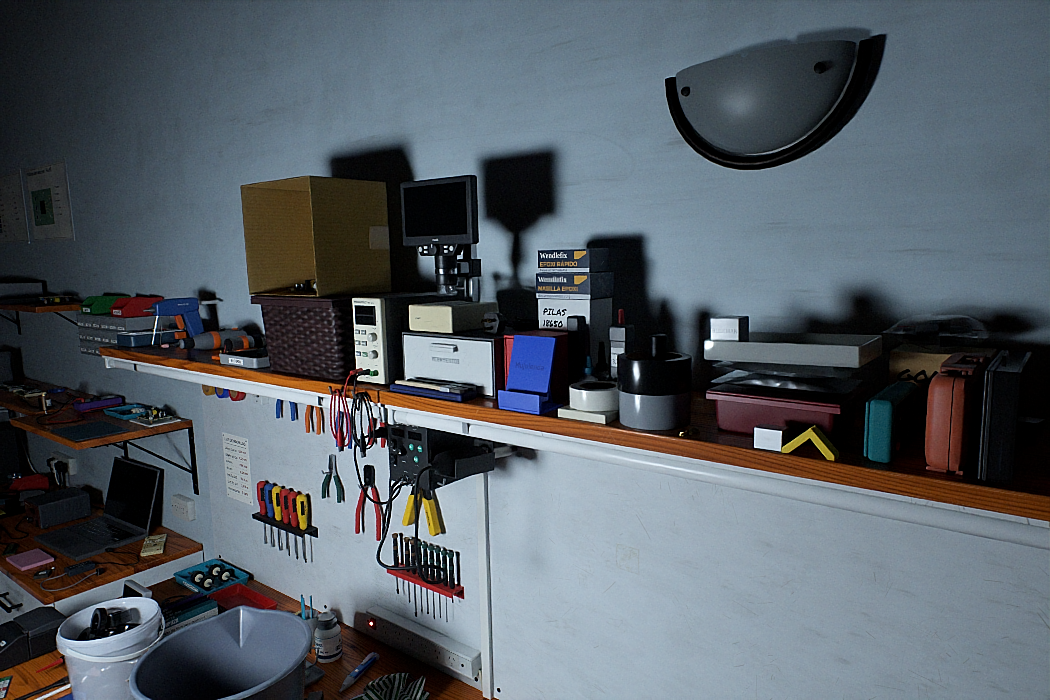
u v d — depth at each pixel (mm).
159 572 2315
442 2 1455
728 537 1184
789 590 1130
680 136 1170
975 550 961
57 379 3087
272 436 2032
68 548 2375
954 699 1001
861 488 782
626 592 1327
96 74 2479
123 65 2348
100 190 2580
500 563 1524
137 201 2412
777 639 1153
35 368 3240
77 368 2931
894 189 985
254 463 2112
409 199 1288
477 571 1572
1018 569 934
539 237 1376
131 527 2545
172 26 2125
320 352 1395
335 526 1892
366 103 1637
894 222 990
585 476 1353
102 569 2212
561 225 1340
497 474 1497
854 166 1012
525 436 1091
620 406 985
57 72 2678
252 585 2162
